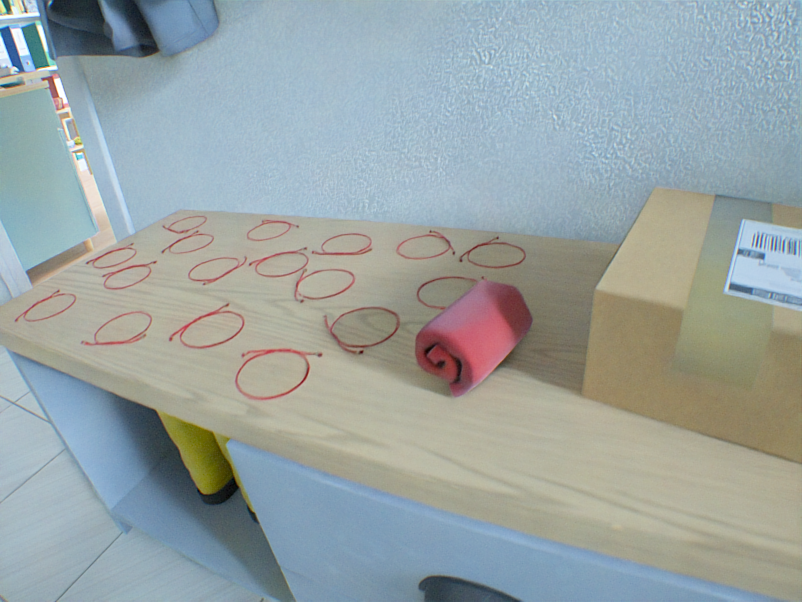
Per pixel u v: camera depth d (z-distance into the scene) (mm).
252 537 686
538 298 467
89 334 493
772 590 229
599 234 571
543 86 515
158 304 535
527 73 515
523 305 380
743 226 354
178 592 682
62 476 900
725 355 268
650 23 440
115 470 746
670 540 242
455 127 582
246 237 680
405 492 318
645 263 320
